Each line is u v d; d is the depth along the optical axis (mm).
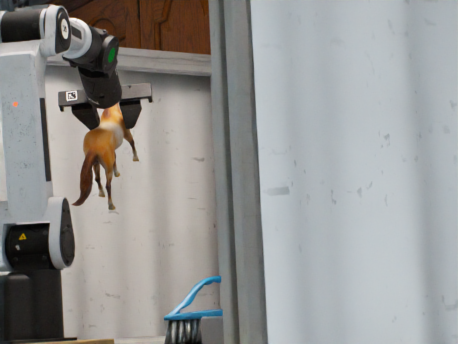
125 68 2674
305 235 1076
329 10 1136
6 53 1636
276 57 1070
